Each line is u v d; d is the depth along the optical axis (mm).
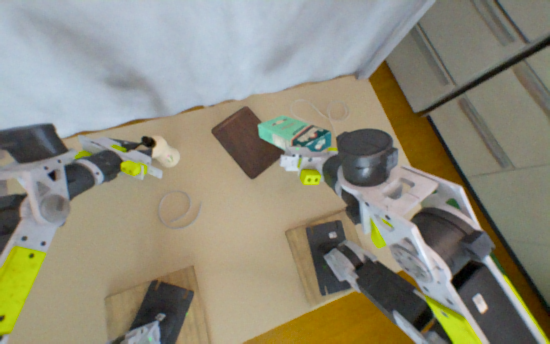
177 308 560
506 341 210
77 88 514
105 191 635
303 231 661
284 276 633
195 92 669
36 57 422
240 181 692
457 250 197
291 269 640
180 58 524
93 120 628
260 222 666
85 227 604
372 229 274
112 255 594
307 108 794
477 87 1377
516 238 1446
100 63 464
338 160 340
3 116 525
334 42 643
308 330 1292
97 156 405
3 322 222
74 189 346
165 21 425
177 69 556
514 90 1233
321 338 1289
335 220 682
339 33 612
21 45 397
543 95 1136
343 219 687
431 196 234
